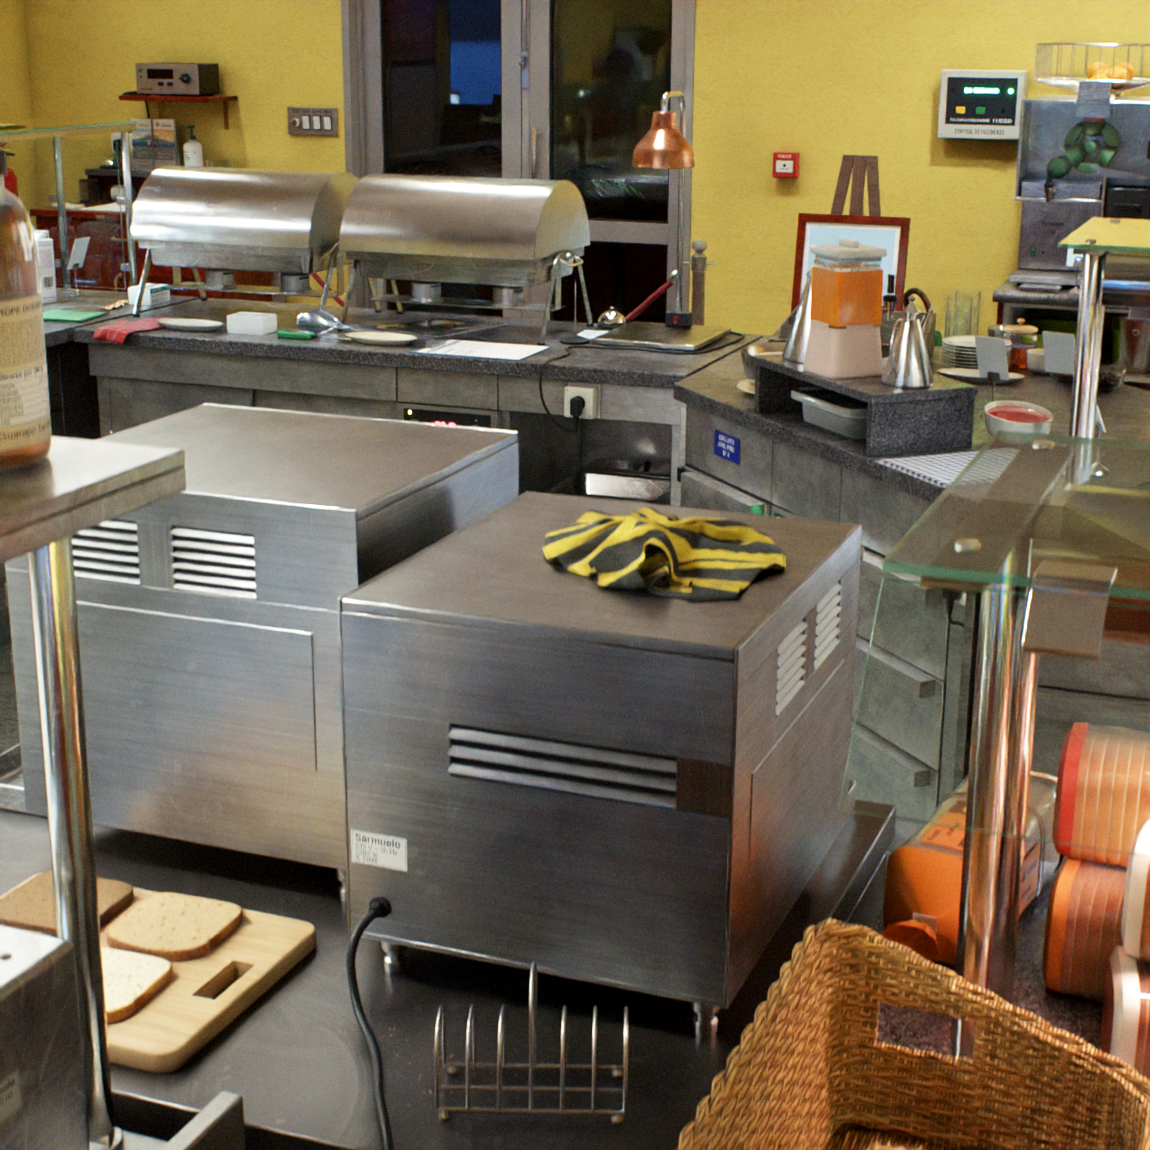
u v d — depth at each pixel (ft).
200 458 6.379
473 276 17.313
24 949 4.476
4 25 26.536
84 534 6.106
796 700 5.600
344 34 25.172
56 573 4.479
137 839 6.656
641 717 5.102
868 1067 5.169
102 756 6.327
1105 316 22.486
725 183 23.821
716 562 5.619
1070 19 21.823
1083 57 21.879
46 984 4.437
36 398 4.208
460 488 6.413
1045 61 21.324
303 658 5.923
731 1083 4.319
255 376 17.474
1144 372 20.926
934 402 12.973
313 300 26.407
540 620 5.170
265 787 6.113
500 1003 5.564
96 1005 4.816
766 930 5.566
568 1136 4.903
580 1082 5.153
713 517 6.251
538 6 24.420
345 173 18.195
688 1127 4.125
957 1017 5.051
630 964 5.319
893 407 12.849
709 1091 5.113
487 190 17.274
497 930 5.454
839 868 6.464
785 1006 4.782
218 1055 5.274
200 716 6.129
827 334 13.309
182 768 6.217
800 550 5.868
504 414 16.773
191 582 6.021
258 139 26.065
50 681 4.550
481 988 5.649
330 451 6.493
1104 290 9.905
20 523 3.871
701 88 23.616
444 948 5.539
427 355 16.647
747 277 24.035
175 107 26.408
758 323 24.140
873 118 22.938
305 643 5.906
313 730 5.981
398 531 6.006
